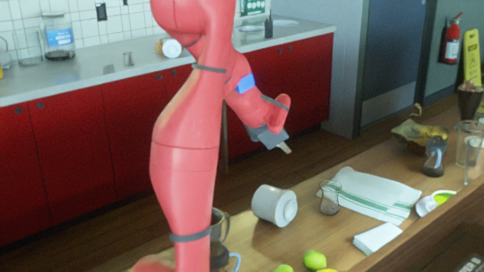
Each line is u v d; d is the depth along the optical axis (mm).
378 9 3604
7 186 2322
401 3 3785
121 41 3159
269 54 3192
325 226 1327
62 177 2499
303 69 3463
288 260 1197
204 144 633
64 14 2893
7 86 2315
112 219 2778
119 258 2453
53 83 2347
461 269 733
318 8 3623
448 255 765
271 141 1111
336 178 1543
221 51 624
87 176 2594
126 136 2684
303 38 3331
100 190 2673
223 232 1309
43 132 2363
